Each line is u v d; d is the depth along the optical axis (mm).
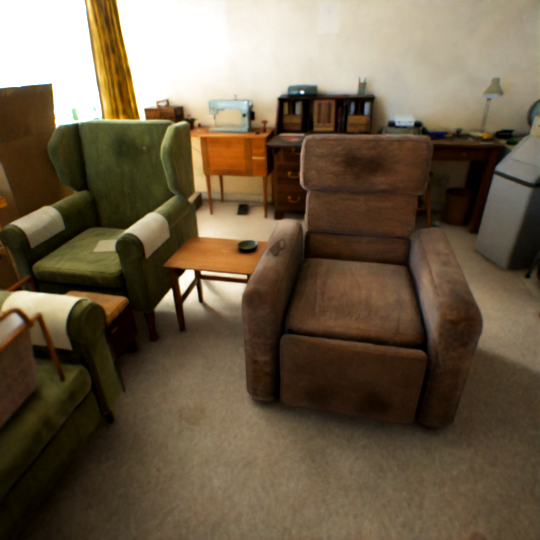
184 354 1980
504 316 2199
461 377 1346
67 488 1374
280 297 1445
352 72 3271
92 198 2405
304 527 1242
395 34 3077
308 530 1234
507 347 1969
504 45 2960
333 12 3097
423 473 1391
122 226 2432
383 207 1804
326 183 1820
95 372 1383
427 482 1362
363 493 1333
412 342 1382
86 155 2330
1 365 1006
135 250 1773
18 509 1102
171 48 3494
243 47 3361
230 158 3397
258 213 3732
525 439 1503
